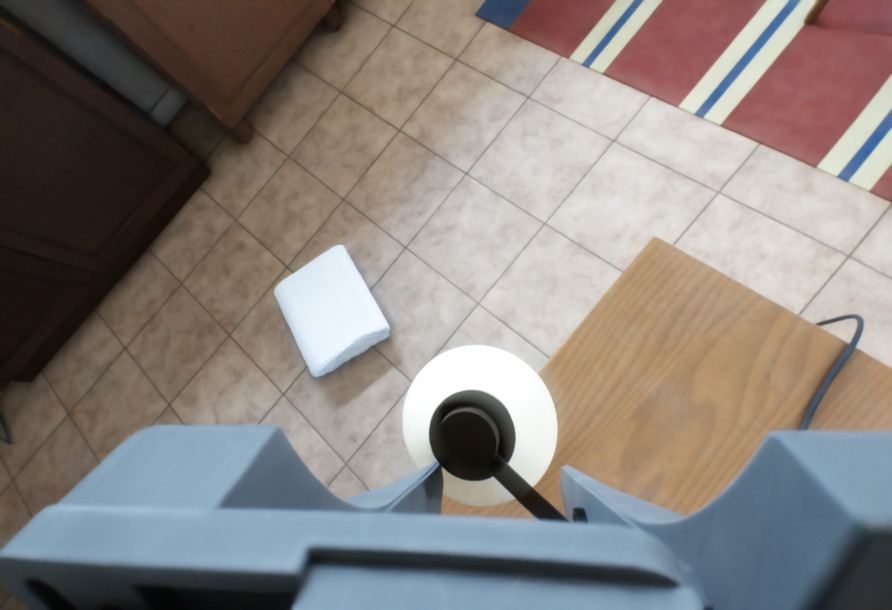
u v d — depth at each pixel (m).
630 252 1.169
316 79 1.639
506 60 1.423
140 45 1.199
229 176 1.648
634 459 0.360
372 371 1.298
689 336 0.370
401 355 1.284
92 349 1.630
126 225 1.518
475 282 1.273
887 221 1.027
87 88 1.201
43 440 1.590
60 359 1.662
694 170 1.175
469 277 1.282
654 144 1.221
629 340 0.382
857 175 1.062
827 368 0.339
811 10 1.145
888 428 0.321
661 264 0.390
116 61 1.558
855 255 1.029
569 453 0.374
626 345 0.382
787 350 0.349
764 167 1.129
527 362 1.176
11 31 1.020
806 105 1.131
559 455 0.376
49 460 1.561
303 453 1.298
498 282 1.253
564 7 1.401
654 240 0.396
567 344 0.396
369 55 1.593
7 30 1.013
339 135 1.548
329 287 1.295
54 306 1.515
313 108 1.611
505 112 1.379
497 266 1.265
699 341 0.367
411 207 1.396
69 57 1.394
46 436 1.591
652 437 0.360
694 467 0.348
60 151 1.245
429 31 1.540
